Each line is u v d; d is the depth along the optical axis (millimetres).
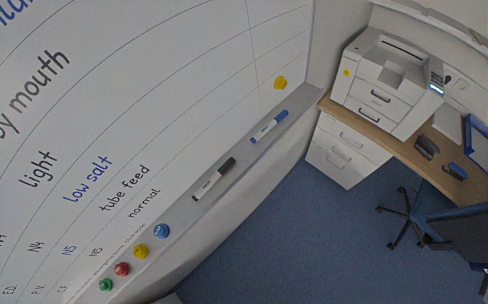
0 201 82
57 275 182
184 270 878
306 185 1324
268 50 300
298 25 312
